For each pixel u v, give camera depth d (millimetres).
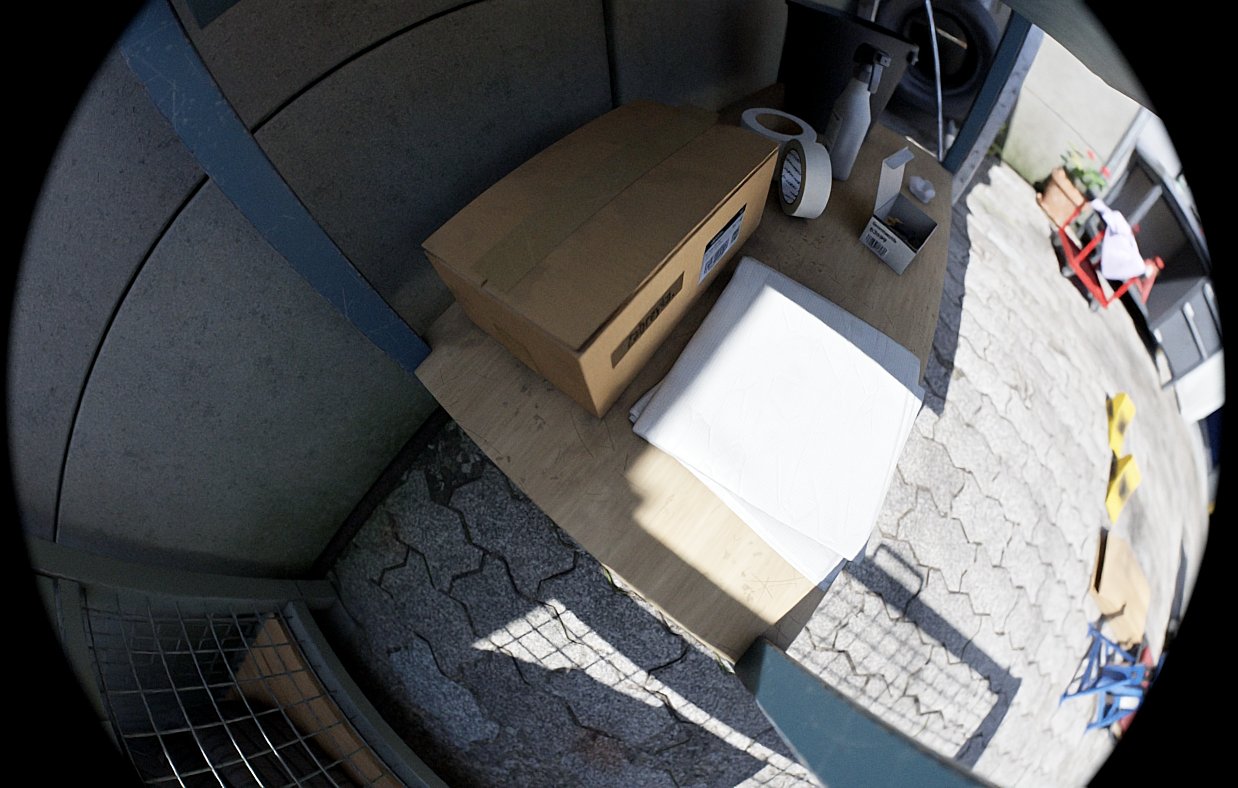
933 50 351
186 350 192
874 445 294
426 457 610
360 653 461
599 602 497
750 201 339
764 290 370
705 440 308
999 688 286
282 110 164
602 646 469
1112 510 318
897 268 383
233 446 289
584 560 525
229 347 242
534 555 532
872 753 69
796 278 391
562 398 354
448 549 542
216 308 210
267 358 295
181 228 137
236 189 123
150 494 174
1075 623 259
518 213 283
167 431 191
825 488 285
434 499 579
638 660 456
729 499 300
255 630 350
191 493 238
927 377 589
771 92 625
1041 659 268
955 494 489
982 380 567
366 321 290
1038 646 290
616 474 321
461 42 251
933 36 321
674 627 474
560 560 527
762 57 676
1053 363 552
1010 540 422
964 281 679
